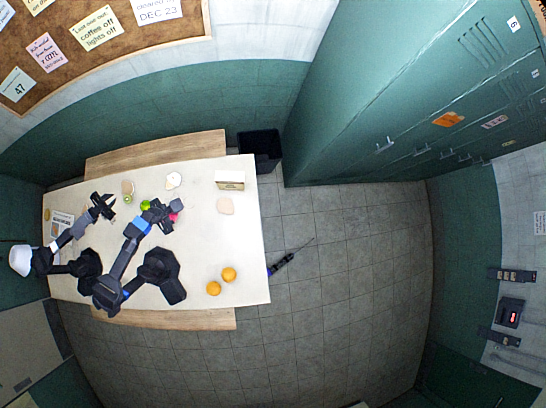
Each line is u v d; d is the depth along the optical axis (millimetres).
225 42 579
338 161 1028
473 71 206
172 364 1407
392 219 1837
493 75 176
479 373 717
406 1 168
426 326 1806
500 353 571
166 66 631
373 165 1146
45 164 935
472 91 280
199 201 889
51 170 1077
